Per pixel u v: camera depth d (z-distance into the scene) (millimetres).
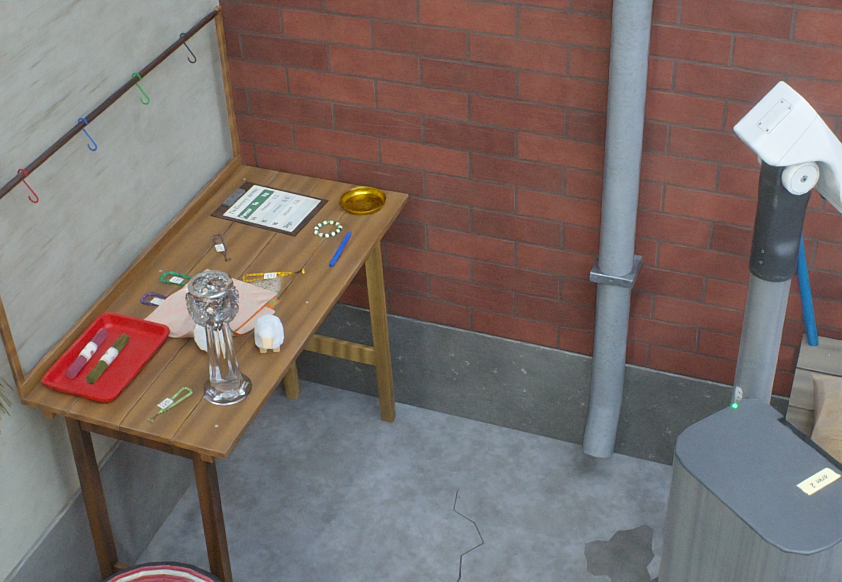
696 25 2494
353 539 3019
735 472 1475
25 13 2236
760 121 1418
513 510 3078
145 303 2611
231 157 3098
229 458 3263
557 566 2926
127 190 2674
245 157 3132
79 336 2526
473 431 3314
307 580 2919
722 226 2736
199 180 2966
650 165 2717
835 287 2715
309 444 3296
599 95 2666
